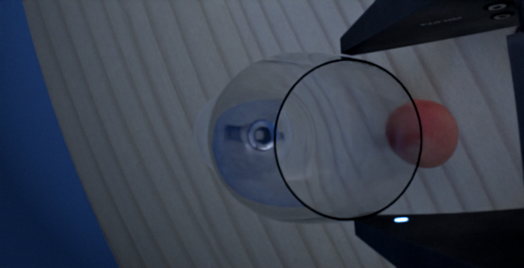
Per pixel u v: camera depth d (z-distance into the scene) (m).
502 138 0.510
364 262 0.506
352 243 0.512
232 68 0.569
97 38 0.603
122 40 0.597
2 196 0.422
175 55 0.583
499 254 0.095
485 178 0.504
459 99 0.525
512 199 0.494
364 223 0.154
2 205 0.415
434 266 0.107
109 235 0.554
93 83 0.593
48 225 0.466
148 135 0.570
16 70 0.552
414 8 0.126
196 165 0.555
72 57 0.604
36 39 0.618
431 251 0.109
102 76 0.593
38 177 0.494
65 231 0.488
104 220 0.558
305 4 0.570
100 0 0.612
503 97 0.518
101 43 0.601
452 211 0.503
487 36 0.533
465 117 0.520
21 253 0.405
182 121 0.567
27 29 0.617
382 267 0.502
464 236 0.118
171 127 0.567
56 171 0.534
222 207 0.541
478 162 0.509
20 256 0.401
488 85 0.523
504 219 0.130
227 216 0.538
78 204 0.540
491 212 0.143
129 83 0.585
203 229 0.539
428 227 0.136
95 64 0.597
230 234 0.534
